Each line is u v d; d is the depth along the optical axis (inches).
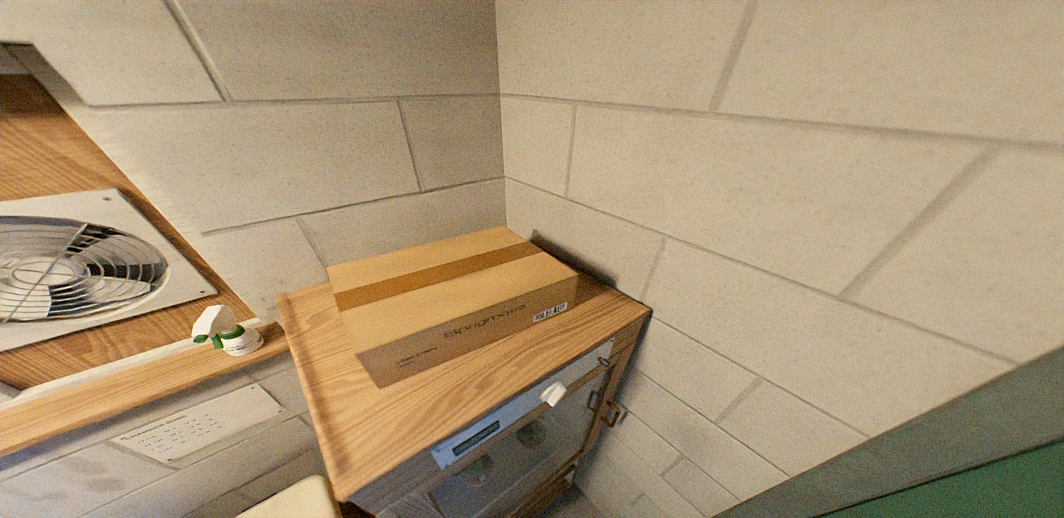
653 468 31.89
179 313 22.69
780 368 16.85
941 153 9.73
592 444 38.18
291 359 25.95
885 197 11.06
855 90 10.47
